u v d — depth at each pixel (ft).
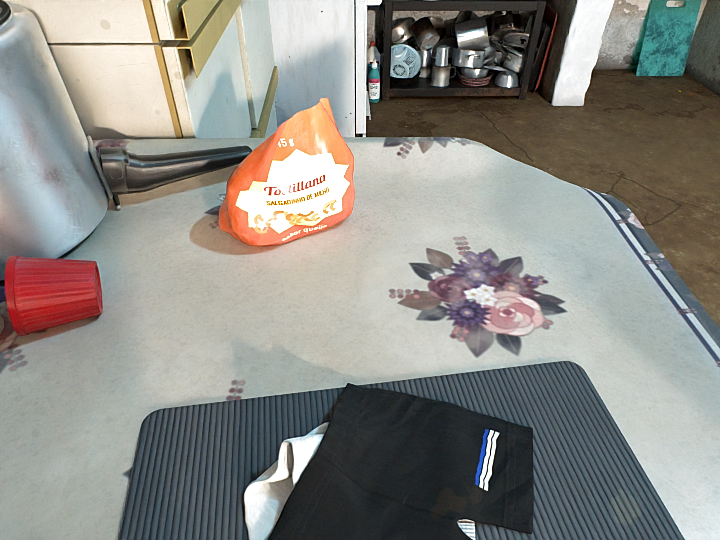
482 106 9.353
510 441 1.289
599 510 1.167
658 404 1.392
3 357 1.494
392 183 2.247
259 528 1.122
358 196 2.166
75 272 1.522
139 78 2.269
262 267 1.812
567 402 1.387
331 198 1.888
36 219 1.669
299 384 1.433
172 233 1.957
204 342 1.546
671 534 1.129
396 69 9.297
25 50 1.521
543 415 1.356
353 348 1.534
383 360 1.500
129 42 2.172
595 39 8.684
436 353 1.523
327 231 1.977
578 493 1.197
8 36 1.468
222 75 3.020
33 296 1.451
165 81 2.280
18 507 1.167
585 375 1.457
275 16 5.932
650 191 7.197
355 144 2.402
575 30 8.568
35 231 1.682
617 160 7.867
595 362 1.502
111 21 2.117
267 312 1.644
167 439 1.292
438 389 1.415
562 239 1.950
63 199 1.731
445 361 1.500
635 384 1.443
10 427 1.321
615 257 1.849
